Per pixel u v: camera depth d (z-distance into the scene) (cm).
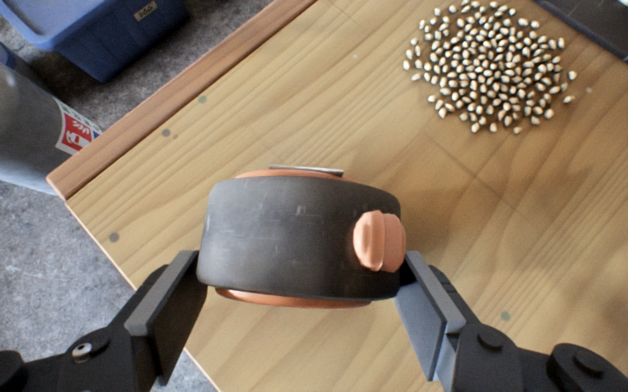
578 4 17.1
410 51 16.2
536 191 14.7
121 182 14.5
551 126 15.6
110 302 97.2
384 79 16.1
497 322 13.2
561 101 16.0
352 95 15.9
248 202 7.8
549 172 15.0
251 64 16.2
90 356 6.0
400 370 12.6
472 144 15.3
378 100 15.8
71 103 114.7
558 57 16.2
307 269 7.0
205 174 14.6
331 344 12.8
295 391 12.4
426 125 15.5
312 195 7.5
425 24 16.7
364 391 12.4
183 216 14.1
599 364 6.0
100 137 15.0
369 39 16.7
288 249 7.2
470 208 14.4
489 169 14.9
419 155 15.1
